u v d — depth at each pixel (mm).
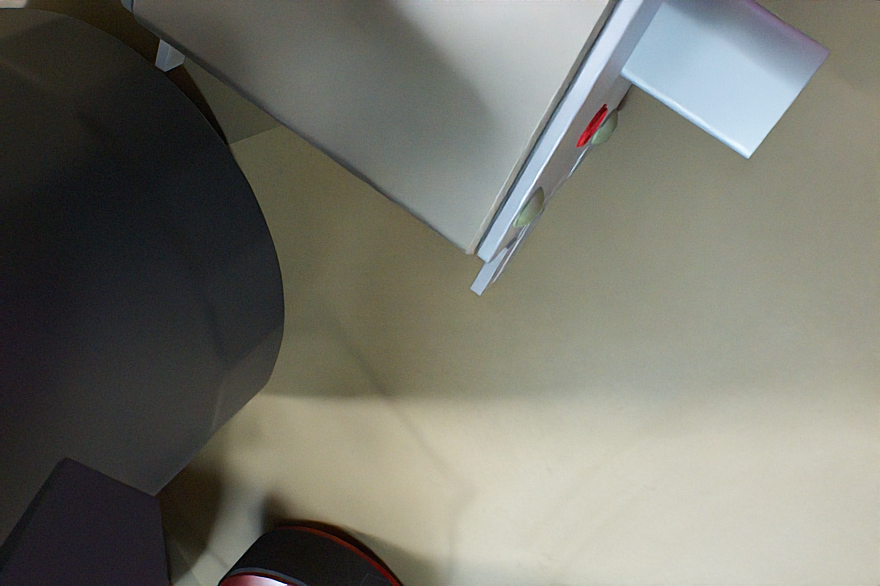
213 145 136
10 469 107
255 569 184
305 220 152
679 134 116
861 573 136
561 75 87
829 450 128
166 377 127
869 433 124
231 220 136
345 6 94
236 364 141
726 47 91
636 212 124
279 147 147
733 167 115
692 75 94
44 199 115
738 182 115
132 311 121
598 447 147
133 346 121
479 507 167
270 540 191
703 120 96
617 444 145
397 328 155
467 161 96
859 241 112
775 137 110
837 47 103
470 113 93
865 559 134
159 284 125
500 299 142
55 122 122
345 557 184
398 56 94
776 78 91
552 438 151
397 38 93
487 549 172
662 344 132
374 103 98
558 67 86
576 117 90
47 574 81
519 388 149
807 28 103
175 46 107
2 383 106
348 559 184
